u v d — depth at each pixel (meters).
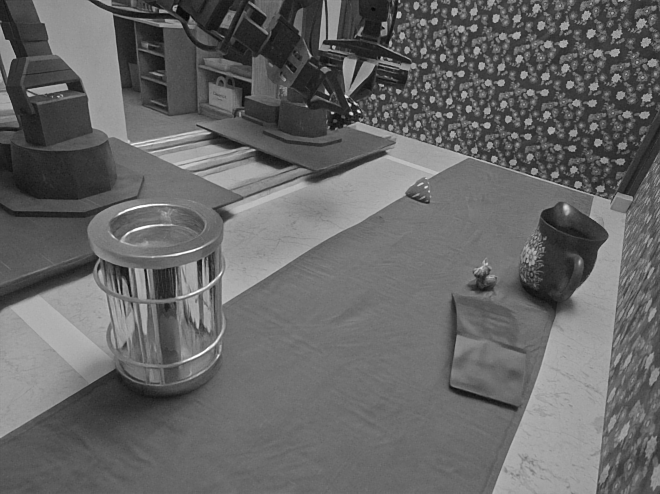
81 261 0.551
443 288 0.633
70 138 0.615
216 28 0.497
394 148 1.240
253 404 0.408
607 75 1.025
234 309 0.523
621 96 1.025
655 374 0.376
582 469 0.401
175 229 0.394
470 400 0.453
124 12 0.496
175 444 0.362
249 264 0.614
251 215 0.747
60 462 0.336
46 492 0.316
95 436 0.358
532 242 0.623
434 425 0.418
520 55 1.112
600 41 1.009
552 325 0.592
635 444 0.347
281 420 0.398
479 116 1.226
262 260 0.628
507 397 0.451
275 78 0.537
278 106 1.102
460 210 0.904
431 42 1.225
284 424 0.395
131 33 4.228
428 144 1.335
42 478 0.323
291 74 0.501
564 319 0.611
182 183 0.734
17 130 0.625
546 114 1.128
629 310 0.570
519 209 0.960
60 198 0.605
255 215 0.749
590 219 0.630
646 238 0.679
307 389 0.434
